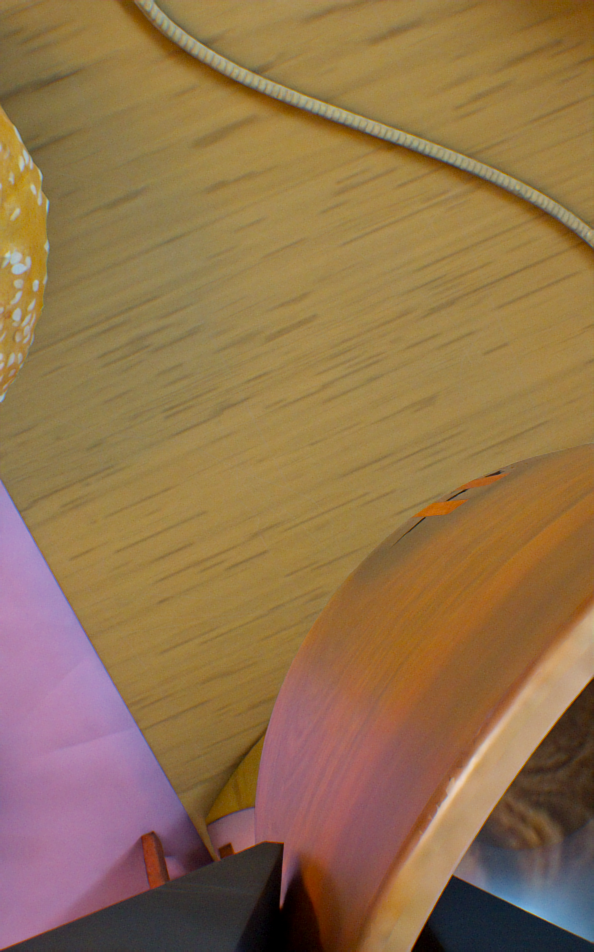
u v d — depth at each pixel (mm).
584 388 309
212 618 314
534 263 292
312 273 282
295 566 313
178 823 338
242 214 273
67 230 267
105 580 303
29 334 253
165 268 275
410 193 279
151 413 288
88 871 339
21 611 302
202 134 264
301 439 299
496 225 286
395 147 274
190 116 262
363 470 305
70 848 334
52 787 325
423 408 302
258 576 312
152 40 254
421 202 280
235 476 299
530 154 281
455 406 303
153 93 259
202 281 278
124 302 276
